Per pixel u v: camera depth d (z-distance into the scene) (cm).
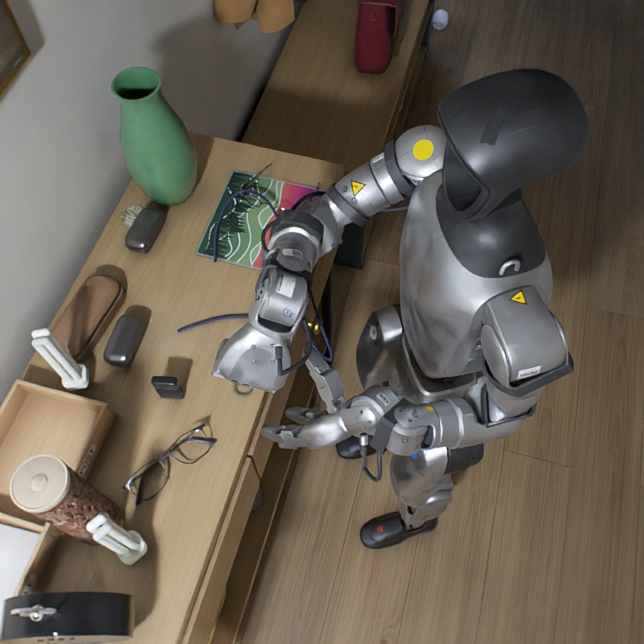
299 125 175.2
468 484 172.3
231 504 92.8
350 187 84.9
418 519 143.4
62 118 98.2
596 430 179.3
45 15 88.8
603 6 268.8
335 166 119.9
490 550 164.2
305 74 184.8
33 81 89.8
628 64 251.3
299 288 72.0
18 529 87.2
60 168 100.7
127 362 98.3
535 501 170.0
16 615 67.0
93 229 114.2
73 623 69.4
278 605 158.5
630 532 165.9
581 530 166.3
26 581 81.7
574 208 217.2
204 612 89.9
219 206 115.2
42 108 93.1
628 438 178.1
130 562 83.2
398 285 203.3
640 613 156.4
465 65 252.0
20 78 87.0
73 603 70.3
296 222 82.0
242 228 112.7
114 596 73.4
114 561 86.2
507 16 266.0
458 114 59.1
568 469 174.0
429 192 78.6
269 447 108.7
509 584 160.2
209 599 91.1
